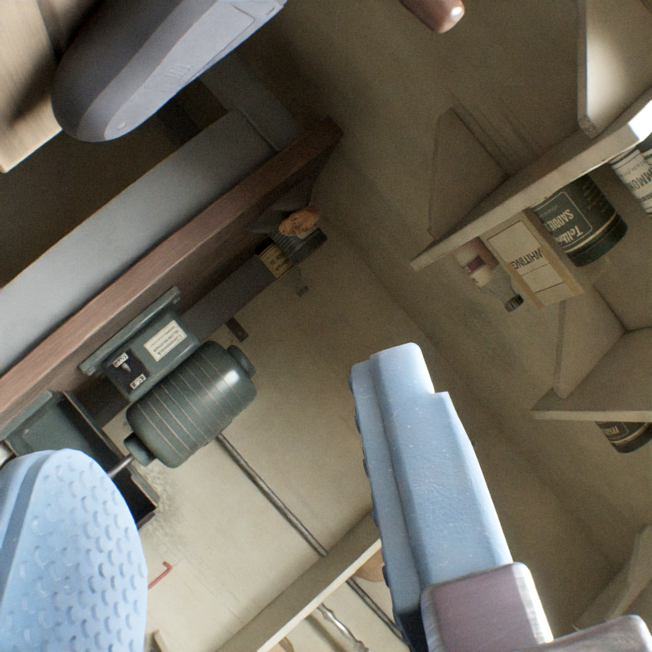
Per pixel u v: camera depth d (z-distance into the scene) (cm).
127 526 12.2
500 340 152.2
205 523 171.2
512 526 189.2
